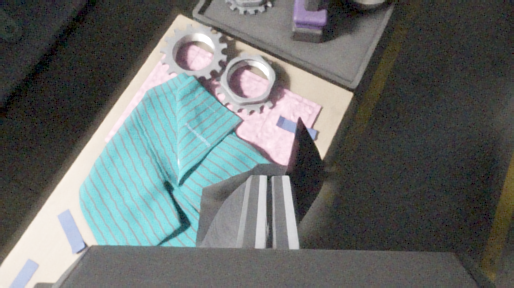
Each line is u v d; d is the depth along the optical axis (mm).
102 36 1614
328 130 535
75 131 1462
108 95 1517
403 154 1438
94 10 1661
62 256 474
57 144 1443
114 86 1531
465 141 1457
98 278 61
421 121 1486
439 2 1688
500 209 1367
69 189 504
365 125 1478
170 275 62
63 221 488
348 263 64
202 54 573
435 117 1492
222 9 692
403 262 65
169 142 519
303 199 174
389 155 1436
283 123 533
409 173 1412
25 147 1438
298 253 67
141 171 485
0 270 468
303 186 169
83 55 1581
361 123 1481
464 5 1683
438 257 66
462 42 1615
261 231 91
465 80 1551
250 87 554
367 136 1462
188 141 502
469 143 1455
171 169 503
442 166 1422
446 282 60
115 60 1574
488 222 1351
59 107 1497
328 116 543
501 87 1540
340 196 1380
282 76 565
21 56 1464
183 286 60
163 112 533
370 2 685
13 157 1424
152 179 481
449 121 1486
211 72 556
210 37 556
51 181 1393
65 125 1471
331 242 1323
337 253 67
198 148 498
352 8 695
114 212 478
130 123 513
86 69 1558
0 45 1481
